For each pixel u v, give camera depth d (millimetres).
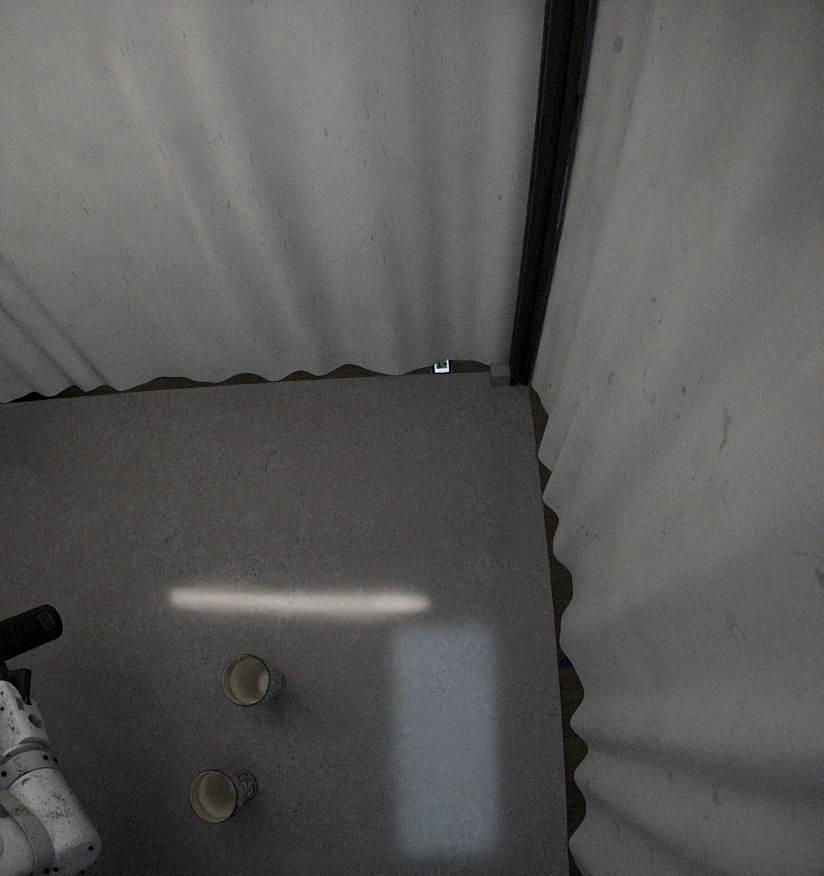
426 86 564
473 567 878
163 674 807
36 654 825
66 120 549
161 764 728
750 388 298
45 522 968
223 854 654
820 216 210
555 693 762
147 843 658
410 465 984
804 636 236
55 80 497
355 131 607
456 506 936
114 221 714
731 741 277
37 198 669
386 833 669
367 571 886
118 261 798
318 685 792
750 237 260
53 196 673
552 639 806
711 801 317
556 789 686
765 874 211
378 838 666
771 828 233
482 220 764
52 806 375
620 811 476
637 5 365
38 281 803
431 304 929
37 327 930
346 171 669
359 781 712
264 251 797
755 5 206
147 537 940
